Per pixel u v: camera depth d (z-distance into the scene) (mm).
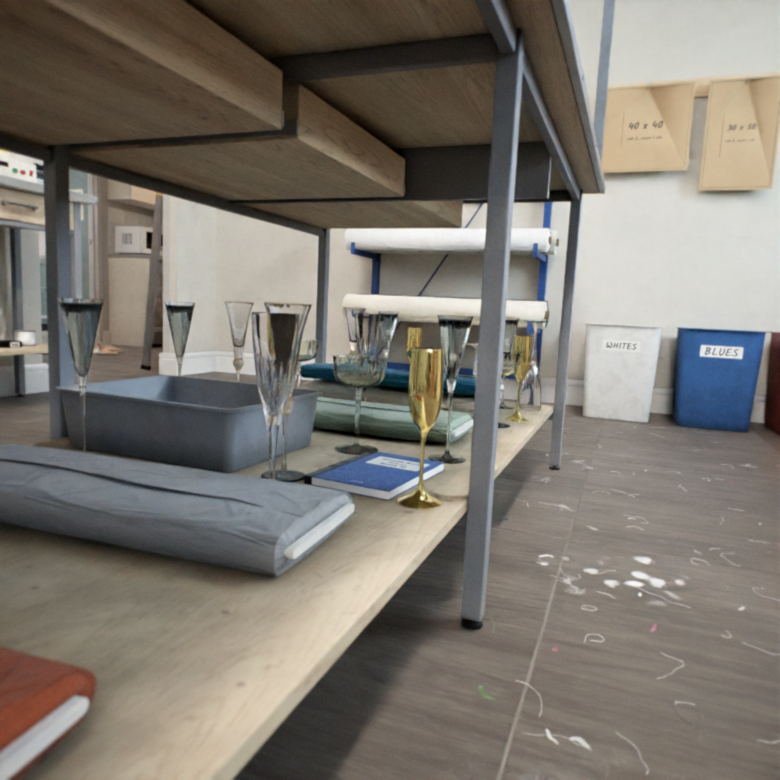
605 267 3325
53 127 1005
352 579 635
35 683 364
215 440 994
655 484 1837
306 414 1193
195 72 766
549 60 928
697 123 3100
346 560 682
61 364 1191
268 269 4069
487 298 879
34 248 2938
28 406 2622
